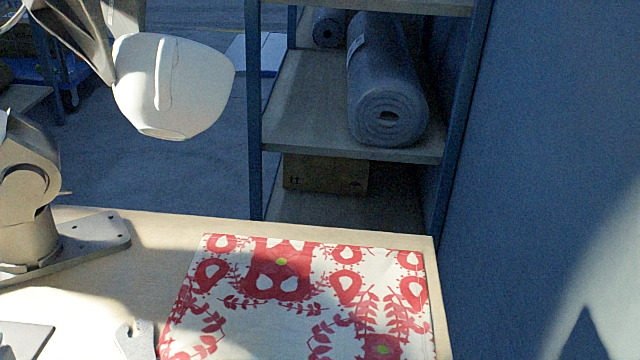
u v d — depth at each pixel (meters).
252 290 0.543
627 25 0.637
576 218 0.730
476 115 1.327
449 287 1.467
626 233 0.602
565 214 0.766
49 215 0.540
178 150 2.565
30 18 2.413
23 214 0.495
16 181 0.476
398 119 1.506
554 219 0.803
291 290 0.546
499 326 1.016
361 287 0.555
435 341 0.500
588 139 0.714
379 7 1.307
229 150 2.592
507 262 1.001
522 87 0.998
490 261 1.109
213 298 0.530
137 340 0.478
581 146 0.733
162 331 0.493
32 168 0.481
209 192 2.275
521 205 0.951
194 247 0.596
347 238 0.624
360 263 0.587
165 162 2.465
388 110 1.480
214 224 0.634
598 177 0.678
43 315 0.502
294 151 1.547
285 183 2.100
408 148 1.554
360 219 1.966
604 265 0.645
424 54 2.220
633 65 0.617
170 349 0.475
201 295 0.533
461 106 1.394
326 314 0.520
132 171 2.384
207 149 2.589
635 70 0.611
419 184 2.163
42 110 2.852
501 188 1.075
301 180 2.084
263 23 4.435
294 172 2.067
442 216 1.590
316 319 0.514
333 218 1.962
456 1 1.318
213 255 0.585
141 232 0.614
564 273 0.753
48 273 0.548
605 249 0.645
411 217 1.994
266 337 0.492
